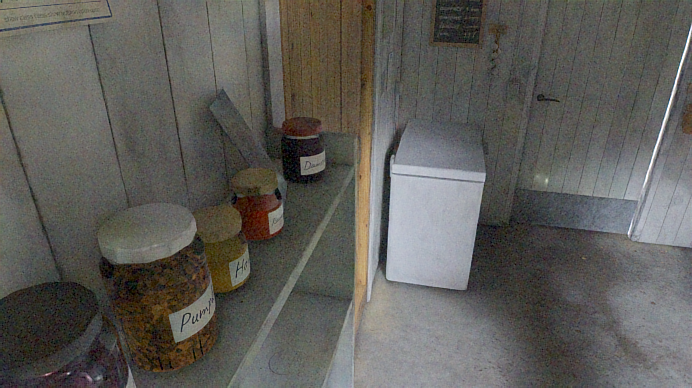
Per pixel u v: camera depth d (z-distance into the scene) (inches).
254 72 33.06
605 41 112.82
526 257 124.43
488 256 124.96
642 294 109.32
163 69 22.46
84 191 18.15
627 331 97.84
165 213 16.38
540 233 135.89
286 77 45.09
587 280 114.79
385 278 116.09
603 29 111.73
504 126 126.08
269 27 33.36
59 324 11.10
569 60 116.91
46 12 15.05
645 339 95.47
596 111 120.85
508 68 119.05
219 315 19.70
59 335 10.75
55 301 11.89
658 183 122.55
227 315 19.71
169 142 23.69
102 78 18.45
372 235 100.85
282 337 36.59
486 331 98.67
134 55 20.22
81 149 17.75
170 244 14.75
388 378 87.22
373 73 83.02
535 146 129.08
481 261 122.81
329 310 39.58
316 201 29.53
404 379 86.99
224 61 28.45
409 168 98.22
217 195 29.52
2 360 9.96
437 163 99.20
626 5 108.06
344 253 38.90
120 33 19.16
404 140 112.53
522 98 121.58
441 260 106.62
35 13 14.63
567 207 134.78
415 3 117.43
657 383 84.68
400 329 99.43
